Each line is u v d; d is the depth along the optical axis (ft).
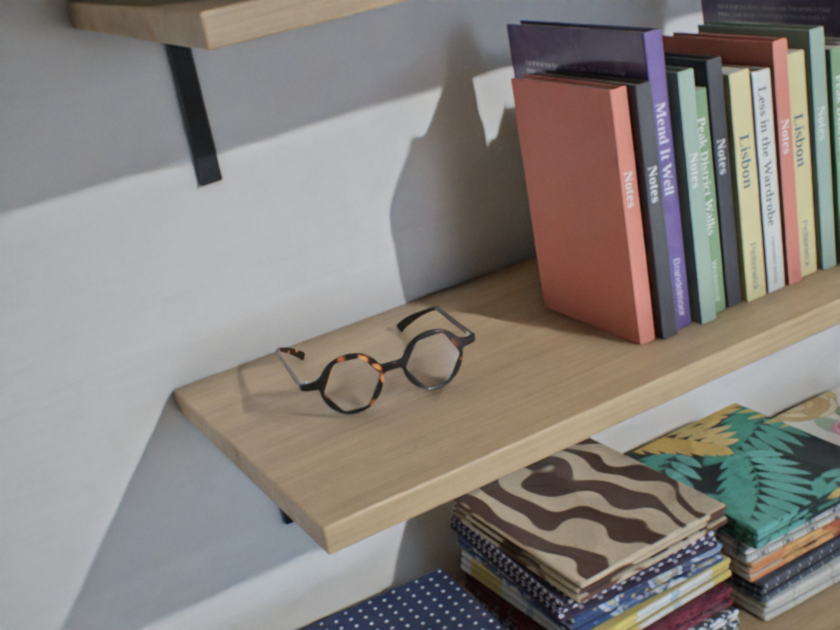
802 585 3.725
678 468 3.984
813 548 3.775
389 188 3.693
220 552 3.706
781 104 3.218
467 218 3.857
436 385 3.164
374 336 3.594
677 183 3.152
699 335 3.194
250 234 3.505
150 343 3.434
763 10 3.604
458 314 3.639
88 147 3.218
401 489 2.712
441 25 3.647
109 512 3.495
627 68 3.062
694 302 3.255
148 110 3.273
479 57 3.738
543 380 3.107
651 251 3.125
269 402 3.283
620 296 3.210
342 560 3.934
